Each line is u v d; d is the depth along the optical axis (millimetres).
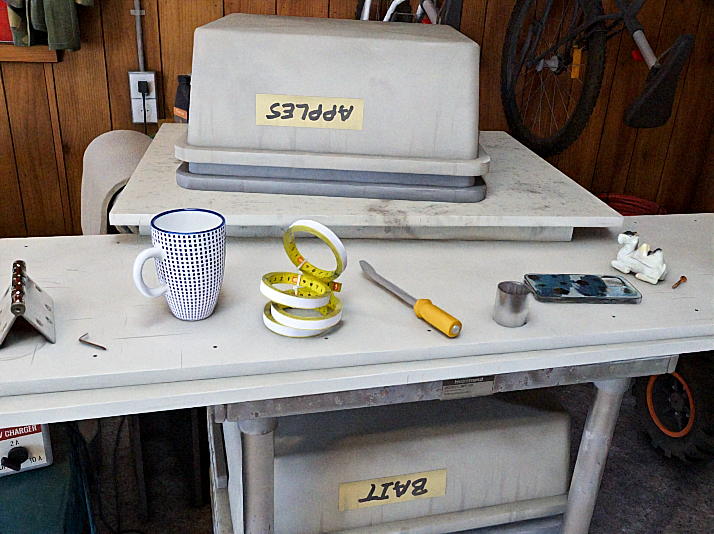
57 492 1106
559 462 1098
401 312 866
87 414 691
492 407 1098
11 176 2498
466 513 1069
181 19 2424
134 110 2474
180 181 1105
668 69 1787
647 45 1889
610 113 3021
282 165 1083
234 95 1065
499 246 1093
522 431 1058
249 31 1039
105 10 2352
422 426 1042
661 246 1132
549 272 1008
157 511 1912
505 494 1089
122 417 2288
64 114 2457
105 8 2349
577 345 844
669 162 3209
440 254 1049
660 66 1839
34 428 1091
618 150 3111
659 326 869
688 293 967
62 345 751
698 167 3264
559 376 860
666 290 972
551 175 1296
